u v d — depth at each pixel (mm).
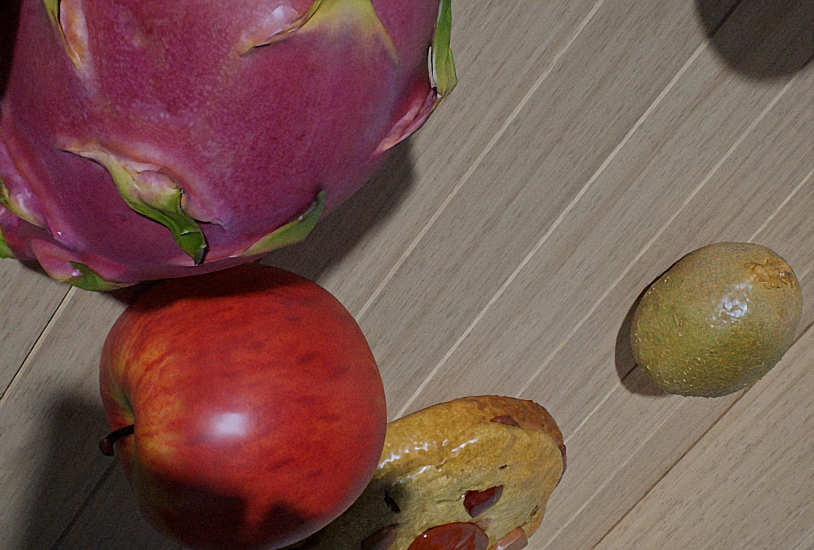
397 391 465
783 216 497
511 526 518
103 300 369
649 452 587
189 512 337
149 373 338
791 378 569
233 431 331
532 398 510
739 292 452
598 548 627
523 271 448
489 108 383
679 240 477
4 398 380
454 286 437
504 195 415
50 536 436
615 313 493
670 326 462
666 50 400
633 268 476
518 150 402
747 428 581
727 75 421
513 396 502
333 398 341
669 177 447
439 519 487
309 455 337
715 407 584
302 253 392
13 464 402
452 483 476
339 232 393
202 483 333
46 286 356
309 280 364
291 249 389
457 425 474
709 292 454
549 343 487
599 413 542
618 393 537
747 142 452
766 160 465
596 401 533
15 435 393
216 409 331
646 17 385
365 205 389
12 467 403
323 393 340
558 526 599
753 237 498
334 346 347
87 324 373
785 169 475
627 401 545
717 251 463
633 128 420
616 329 501
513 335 473
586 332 493
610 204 443
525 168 410
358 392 347
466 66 367
